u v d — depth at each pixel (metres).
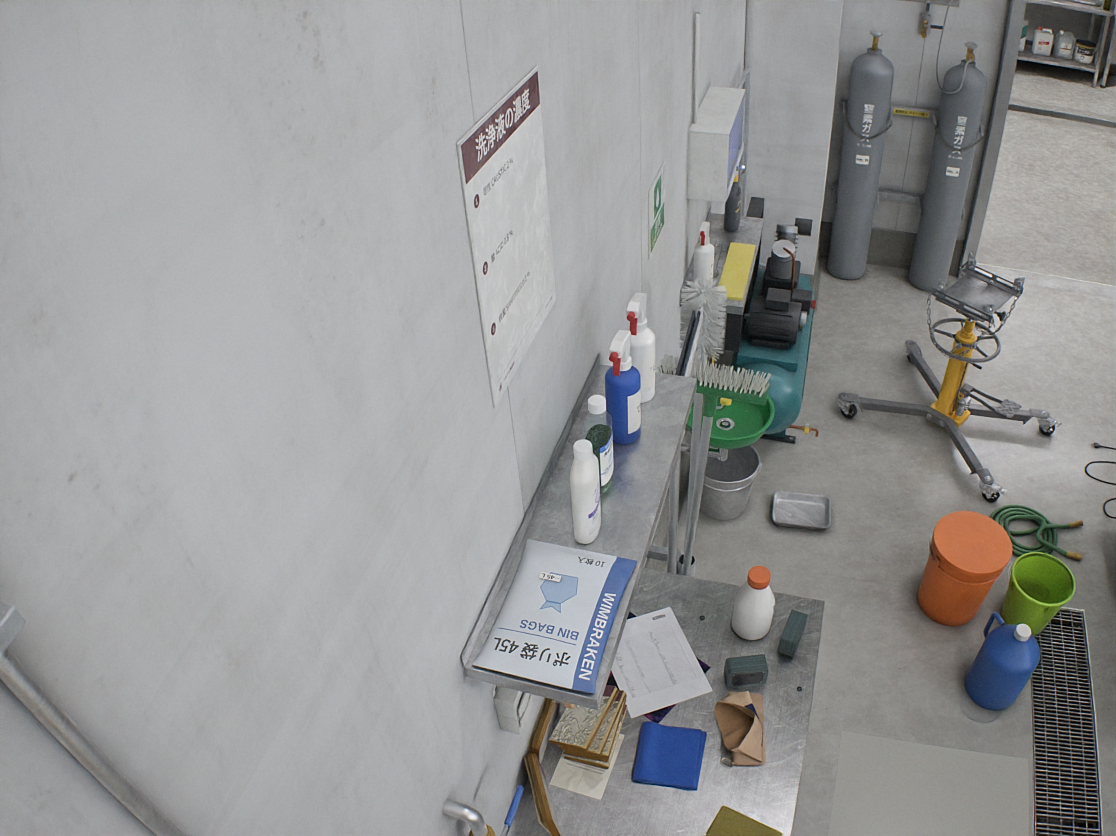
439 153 0.975
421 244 0.970
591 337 1.816
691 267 3.106
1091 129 6.846
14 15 0.398
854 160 4.486
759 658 1.990
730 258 3.135
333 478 0.857
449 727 1.307
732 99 2.841
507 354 1.306
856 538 3.451
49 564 0.498
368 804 1.040
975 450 3.796
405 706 1.122
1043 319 4.575
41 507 0.488
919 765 2.643
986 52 4.091
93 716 0.547
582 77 1.467
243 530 0.715
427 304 1.012
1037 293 4.785
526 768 1.845
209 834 0.699
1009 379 4.178
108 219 0.510
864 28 4.243
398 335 0.952
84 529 0.528
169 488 0.612
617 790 1.826
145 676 0.603
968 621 3.061
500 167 1.156
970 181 4.593
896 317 4.657
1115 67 8.080
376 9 0.780
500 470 1.368
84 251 0.495
